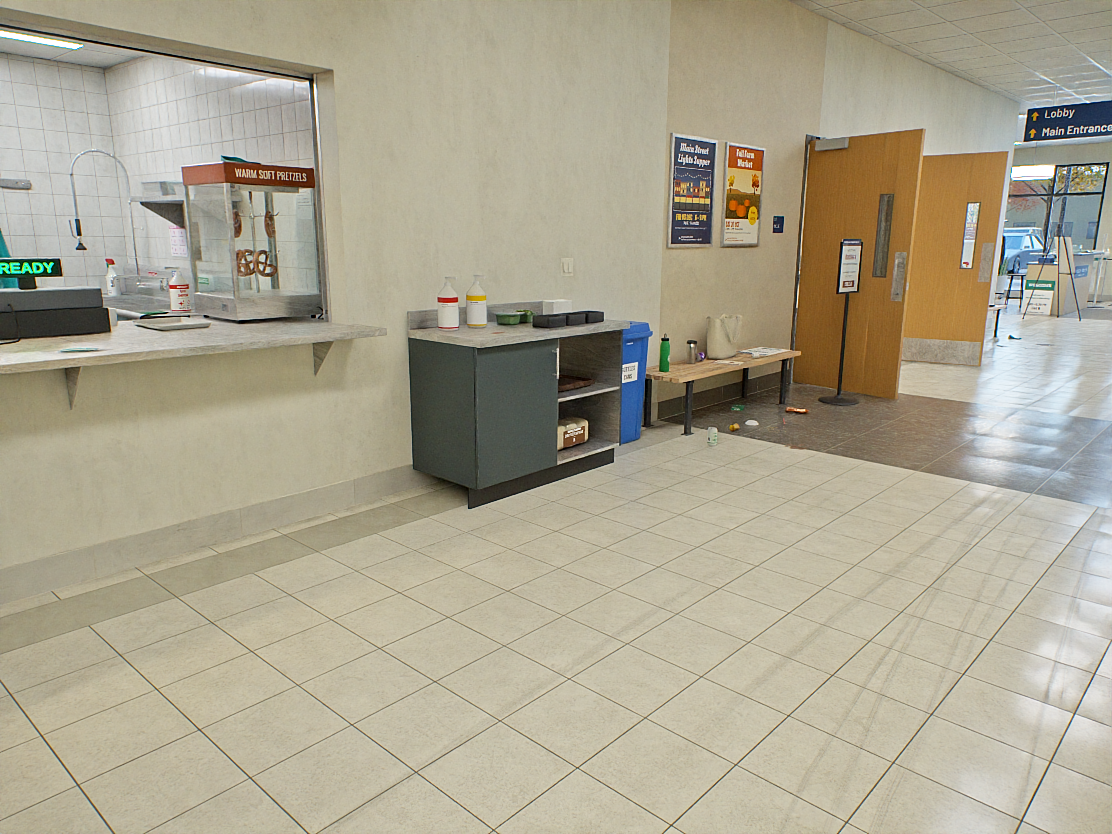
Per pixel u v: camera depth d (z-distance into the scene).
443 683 2.530
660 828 1.927
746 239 6.703
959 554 3.592
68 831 1.924
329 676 2.570
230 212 3.857
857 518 4.031
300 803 2.007
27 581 3.112
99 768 2.142
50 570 3.164
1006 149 11.723
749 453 5.212
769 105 6.668
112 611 3.010
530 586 3.223
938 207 8.615
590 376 4.980
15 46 5.489
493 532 3.802
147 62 5.628
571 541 3.697
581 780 2.090
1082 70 9.555
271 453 3.786
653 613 3.003
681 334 6.214
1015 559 3.545
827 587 3.239
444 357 4.064
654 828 1.927
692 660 2.676
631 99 5.347
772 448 5.337
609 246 5.406
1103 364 8.915
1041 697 2.496
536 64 4.668
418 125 4.124
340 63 3.755
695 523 3.939
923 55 8.670
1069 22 7.405
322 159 3.912
